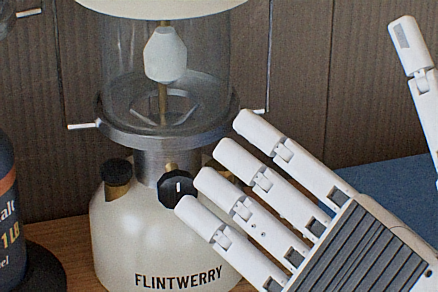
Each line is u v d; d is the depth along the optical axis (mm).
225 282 884
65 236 967
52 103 950
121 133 803
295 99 1035
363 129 1082
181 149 801
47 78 935
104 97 863
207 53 975
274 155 560
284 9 977
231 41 977
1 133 812
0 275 836
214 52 977
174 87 879
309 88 1033
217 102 856
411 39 507
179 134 811
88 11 914
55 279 887
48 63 928
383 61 1045
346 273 498
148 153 843
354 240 500
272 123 1041
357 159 1101
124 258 856
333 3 993
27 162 974
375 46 1032
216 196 562
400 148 1112
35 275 871
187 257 846
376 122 1083
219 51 978
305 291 510
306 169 539
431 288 469
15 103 938
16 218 836
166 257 843
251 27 976
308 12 987
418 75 508
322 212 535
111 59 946
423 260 474
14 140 957
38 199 999
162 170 848
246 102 1018
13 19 748
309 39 1003
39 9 788
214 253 857
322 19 996
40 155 975
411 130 1104
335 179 530
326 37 1008
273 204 546
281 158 550
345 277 498
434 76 502
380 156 1109
